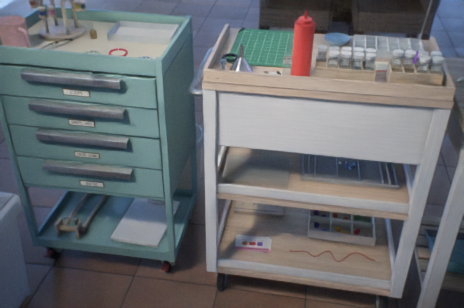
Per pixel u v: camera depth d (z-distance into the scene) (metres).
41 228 2.020
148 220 2.082
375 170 1.800
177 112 1.740
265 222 2.073
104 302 1.915
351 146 1.524
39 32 1.736
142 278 2.010
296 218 2.096
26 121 1.688
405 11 3.240
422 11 3.222
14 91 1.633
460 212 1.542
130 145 1.673
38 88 1.613
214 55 1.551
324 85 1.420
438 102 1.394
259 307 1.901
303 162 1.819
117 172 1.709
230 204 2.164
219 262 1.862
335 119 1.486
